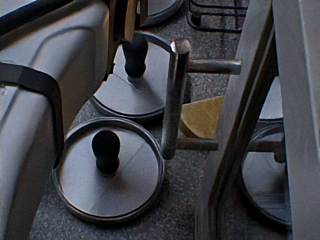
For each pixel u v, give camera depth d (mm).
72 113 297
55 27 280
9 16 265
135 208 626
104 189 649
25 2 294
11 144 223
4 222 200
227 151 417
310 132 200
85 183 651
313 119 198
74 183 651
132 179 657
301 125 212
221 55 752
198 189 663
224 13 755
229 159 418
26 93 245
